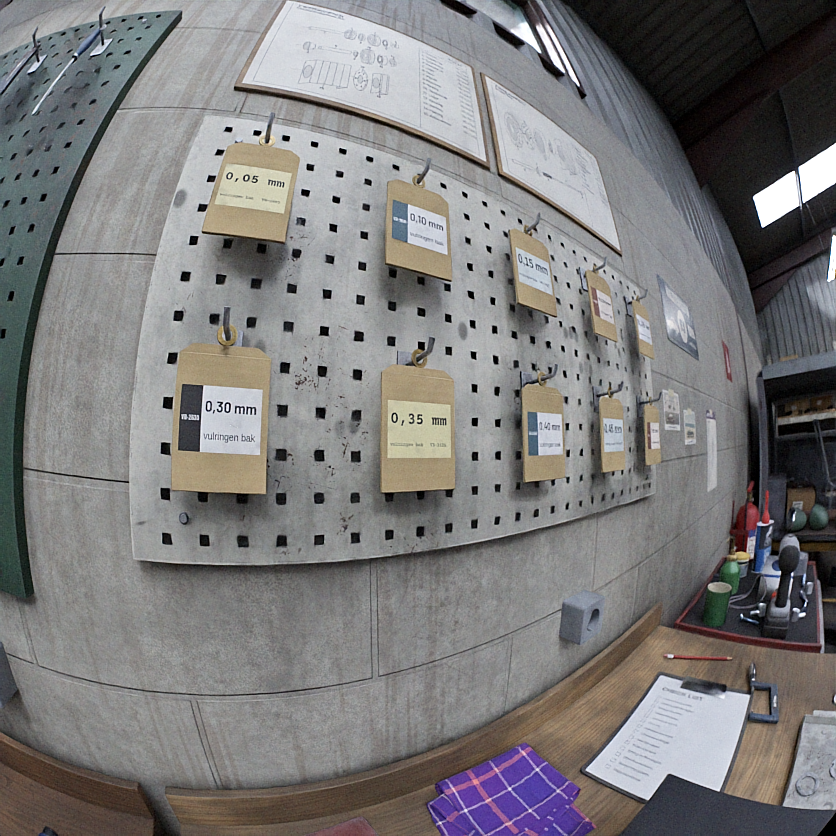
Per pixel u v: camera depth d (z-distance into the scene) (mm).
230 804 189
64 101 169
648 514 651
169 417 254
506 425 427
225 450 247
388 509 343
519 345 453
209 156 281
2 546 141
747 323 2554
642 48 1615
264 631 287
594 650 528
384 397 317
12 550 148
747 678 283
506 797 257
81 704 163
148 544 232
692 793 119
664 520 702
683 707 311
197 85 286
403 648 353
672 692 360
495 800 256
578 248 566
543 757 323
